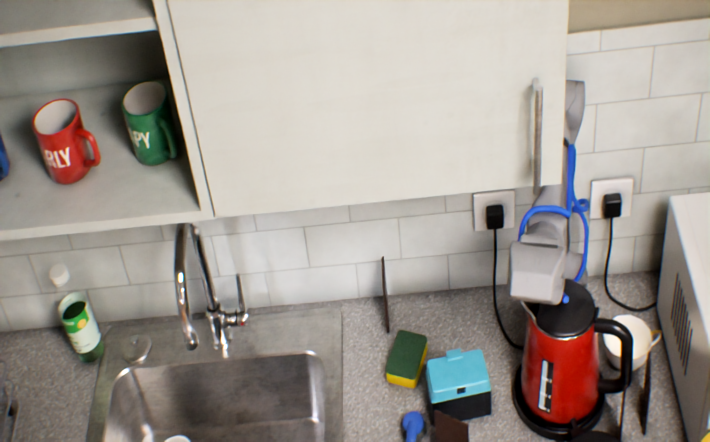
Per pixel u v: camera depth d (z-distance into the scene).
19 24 1.509
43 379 2.244
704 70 1.931
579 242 2.186
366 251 2.199
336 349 2.199
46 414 2.186
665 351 2.106
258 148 1.607
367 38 1.490
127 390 2.253
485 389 2.014
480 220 2.135
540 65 1.519
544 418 2.000
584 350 1.906
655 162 2.060
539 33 1.486
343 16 1.468
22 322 2.323
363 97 1.551
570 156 1.783
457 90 1.544
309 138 1.596
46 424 2.170
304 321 2.257
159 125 1.715
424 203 2.120
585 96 1.964
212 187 1.653
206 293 2.160
